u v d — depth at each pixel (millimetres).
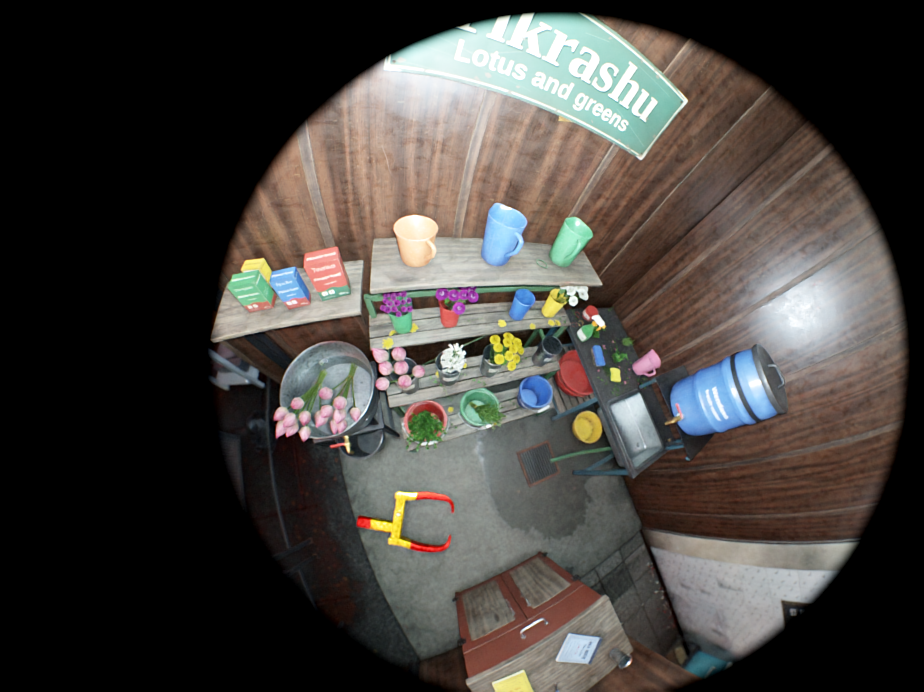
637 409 1542
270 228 326
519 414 1534
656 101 422
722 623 1097
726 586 1126
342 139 278
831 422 681
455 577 1108
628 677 502
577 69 318
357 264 587
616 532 1741
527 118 424
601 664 564
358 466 1143
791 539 798
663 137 557
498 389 1850
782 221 726
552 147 527
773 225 767
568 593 852
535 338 1867
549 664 511
